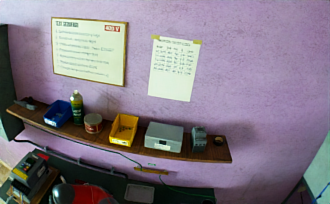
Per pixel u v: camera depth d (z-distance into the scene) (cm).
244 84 82.7
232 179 98.9
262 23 75.3
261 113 85.8
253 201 105.5
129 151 73.0
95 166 100.4
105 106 91.1
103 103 90.8
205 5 75.6
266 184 99.7
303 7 71.5
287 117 85.5
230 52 79.6
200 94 85.4
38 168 76.2
